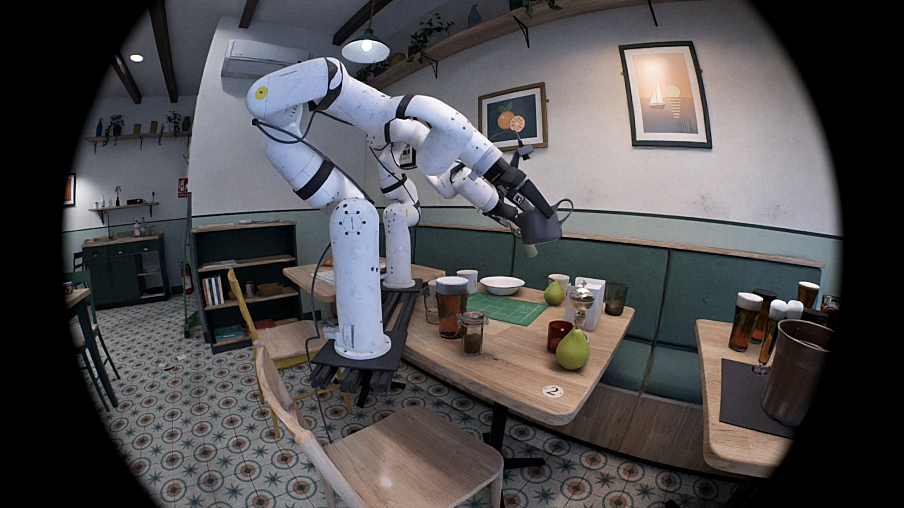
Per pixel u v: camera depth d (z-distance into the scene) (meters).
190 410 0.965
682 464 0.679
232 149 1.812
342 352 0.528
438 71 2.023
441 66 1.995
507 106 1.651
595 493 0.756
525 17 1.330
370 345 0.546
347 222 0.492
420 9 1.978
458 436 0.695
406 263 1.074
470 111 1.862
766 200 0.722
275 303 2.261
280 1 1.474
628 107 1.145
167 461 0.575
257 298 1.943
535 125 1.543
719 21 0.652
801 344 0.185
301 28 1.971
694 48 0.813
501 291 1.088
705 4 0.666
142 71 1.458
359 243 0.508
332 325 2.535
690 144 0.958
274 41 1.820
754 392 0.293
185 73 1.963
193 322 1.988
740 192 0.821
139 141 2.073
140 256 2.294
